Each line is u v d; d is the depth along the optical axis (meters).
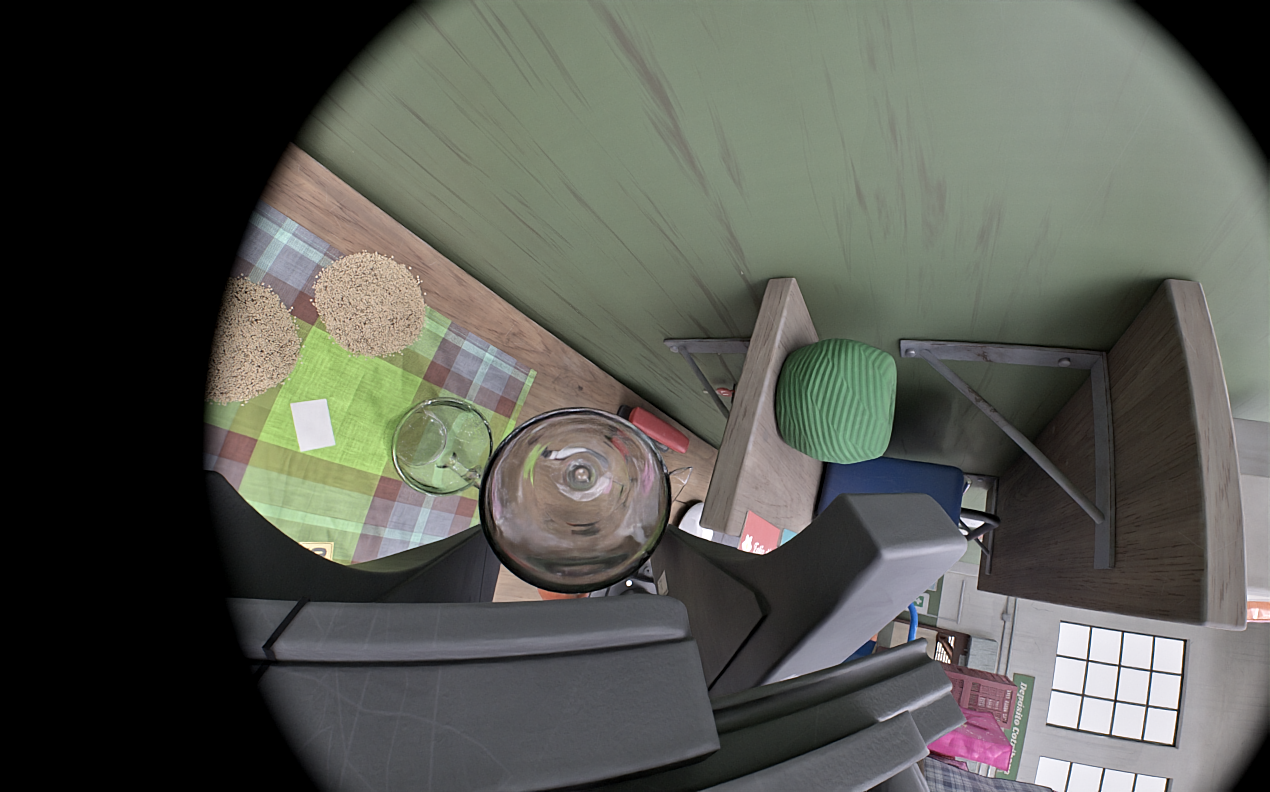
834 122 0.158
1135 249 0.168
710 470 0.863
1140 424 0.197
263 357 0.188
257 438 0.196
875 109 0.147
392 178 0.229
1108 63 0.099
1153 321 0.186
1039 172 0.151
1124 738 3.738
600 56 0.142
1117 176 0.137
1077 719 4.063
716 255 0.271
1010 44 0.106
